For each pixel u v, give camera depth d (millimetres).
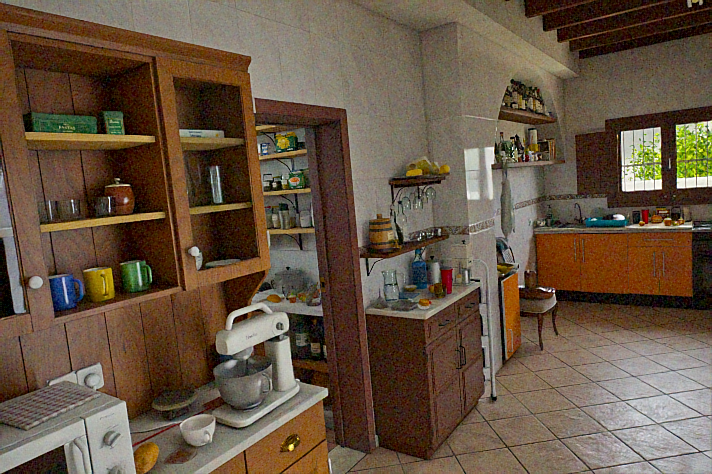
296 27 2491
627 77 5741
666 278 5287
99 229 1649
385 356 2930
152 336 1805
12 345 1437
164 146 1562
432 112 3628
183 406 1699
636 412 3212
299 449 1756
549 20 4546
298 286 3796
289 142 3567
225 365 1750
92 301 1458
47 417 1184
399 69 3347
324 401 3565
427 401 2812
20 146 1217
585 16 4372
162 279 1653
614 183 5911
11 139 1201
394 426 2966
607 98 5890
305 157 3808
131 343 1738
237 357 1659
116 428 1247
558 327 5031
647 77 5628
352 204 2857
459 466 2791
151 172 1601
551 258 5951
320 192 2922
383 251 2879
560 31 5029
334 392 3088
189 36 1966
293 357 3588
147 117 1571
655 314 5172
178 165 1586
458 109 3509
